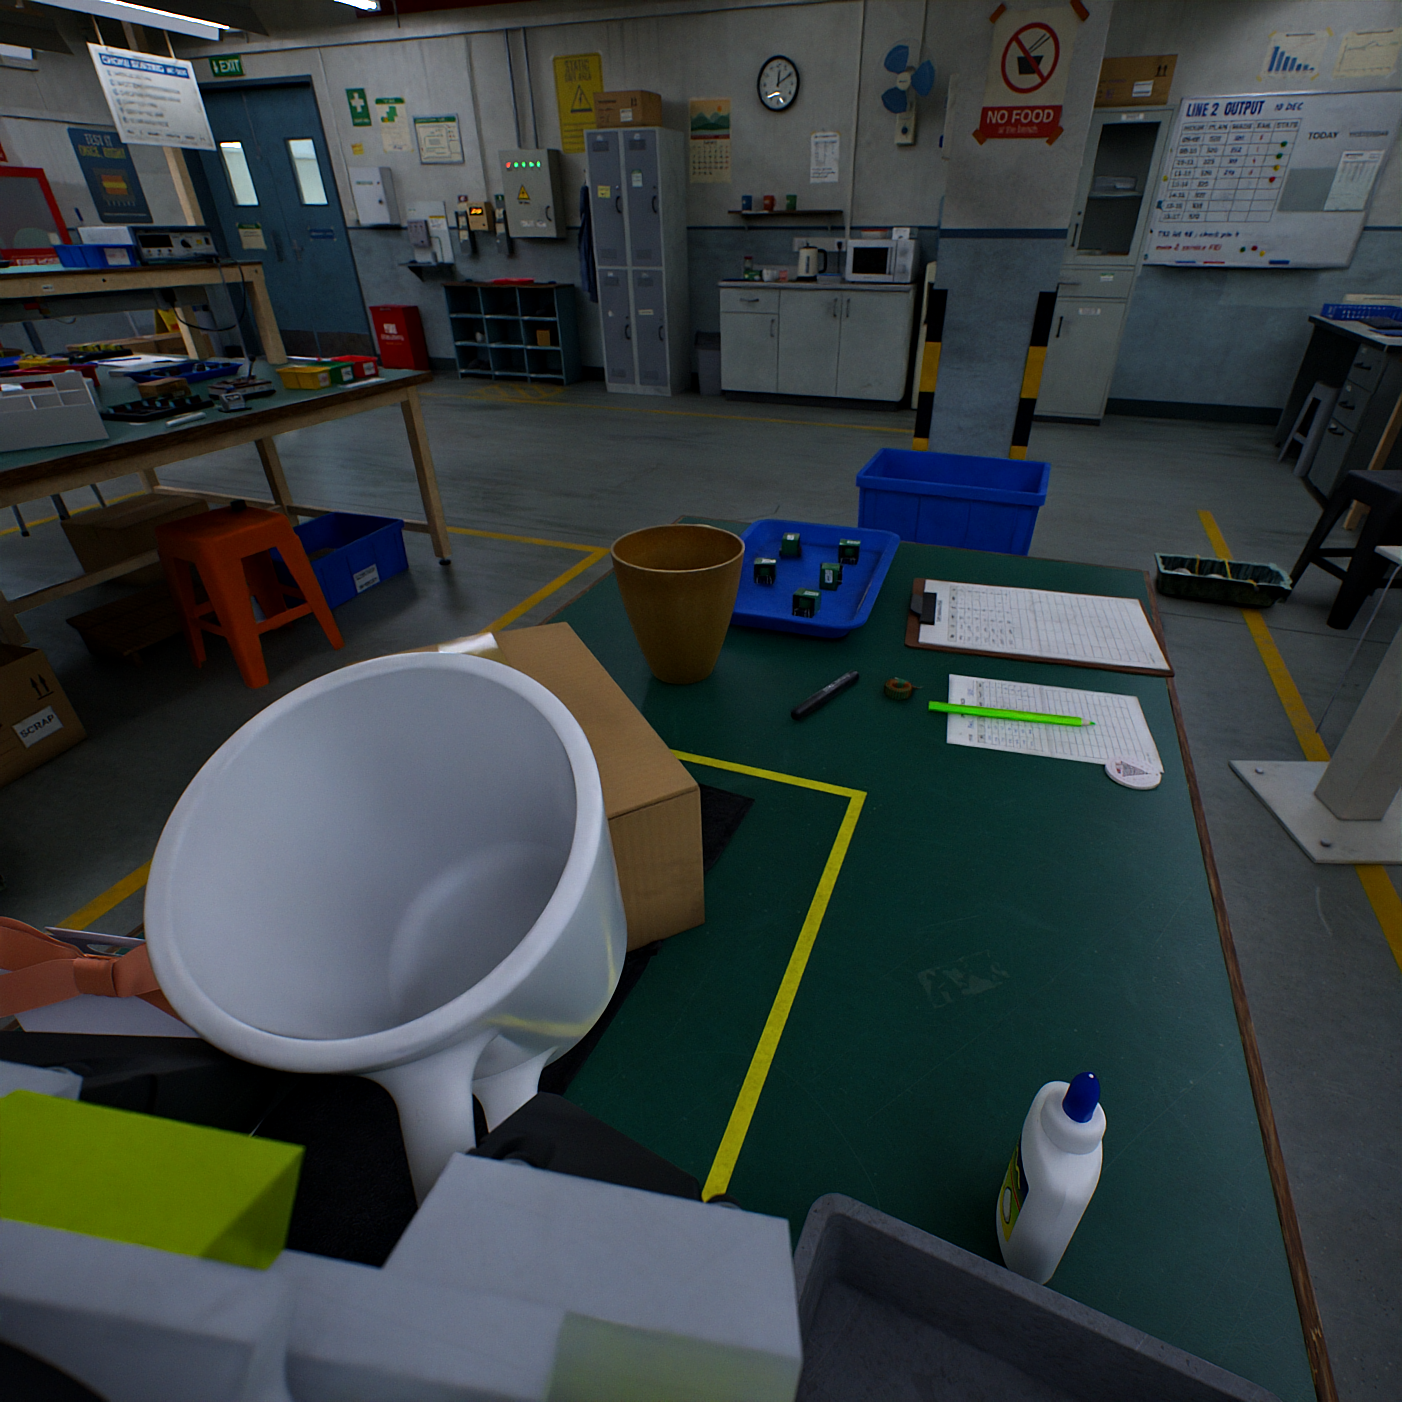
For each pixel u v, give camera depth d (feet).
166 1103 0.364
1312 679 7.844
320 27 20.430
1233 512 12.373
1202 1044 1.661
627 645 3.229
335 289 24.865
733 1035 1.679
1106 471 14.418
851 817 2.292
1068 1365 1.127
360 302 24.791
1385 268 15.668
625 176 18.337
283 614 7.808
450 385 22.210
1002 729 2.689
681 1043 1.663
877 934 1.917
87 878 5.475
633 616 2.779
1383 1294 3.349
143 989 1.252
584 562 10.556
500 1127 0.386
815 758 2.546
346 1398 0.208
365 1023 0.587
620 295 19.820
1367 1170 3.785
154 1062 0.379
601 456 15.379
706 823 2.253
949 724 2.717
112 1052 0.376
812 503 12.776
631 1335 0.243
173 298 8.939
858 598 3.614
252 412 7.263
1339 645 8.476
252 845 0.529
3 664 6.714
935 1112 1.534
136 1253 0.190
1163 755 2.560
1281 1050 4.331
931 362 8.114
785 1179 1.427
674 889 1.823
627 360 20.641
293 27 20.669
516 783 0.653
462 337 22.947
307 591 7.963
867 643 3.243
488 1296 0.239
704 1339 0.244
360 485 13.700
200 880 0.481
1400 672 5.380
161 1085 0.357
